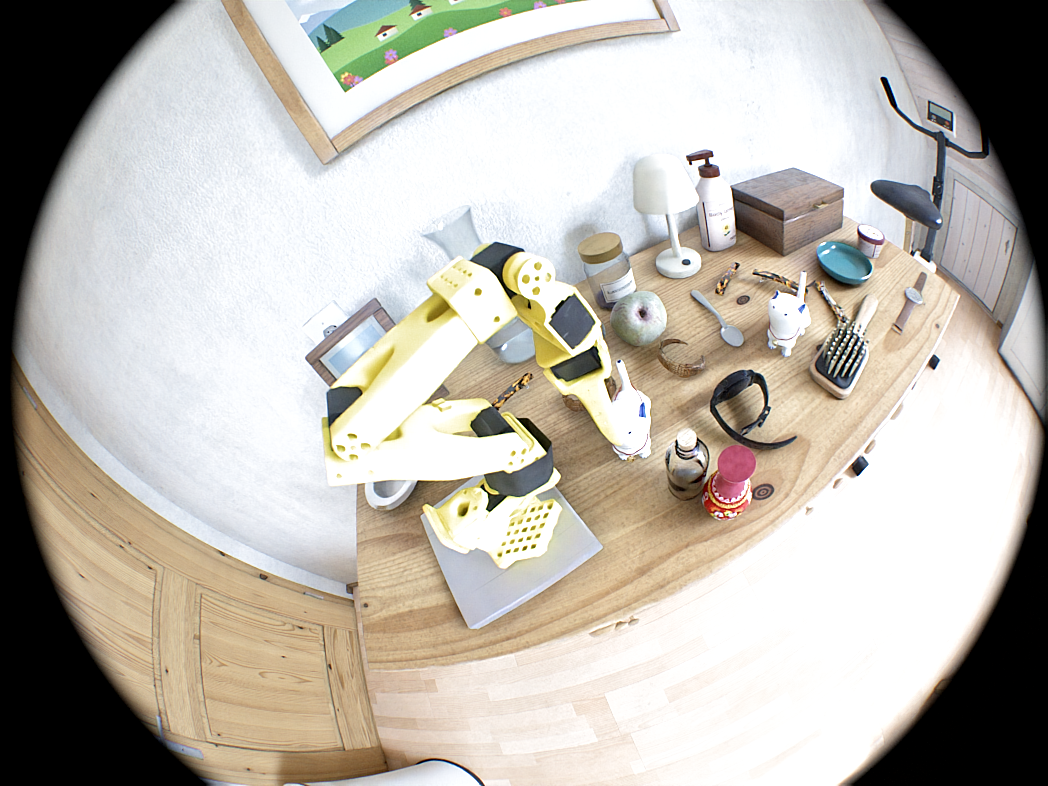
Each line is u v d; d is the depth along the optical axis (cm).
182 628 36.6
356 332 44.7
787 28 23.6
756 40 28.3
